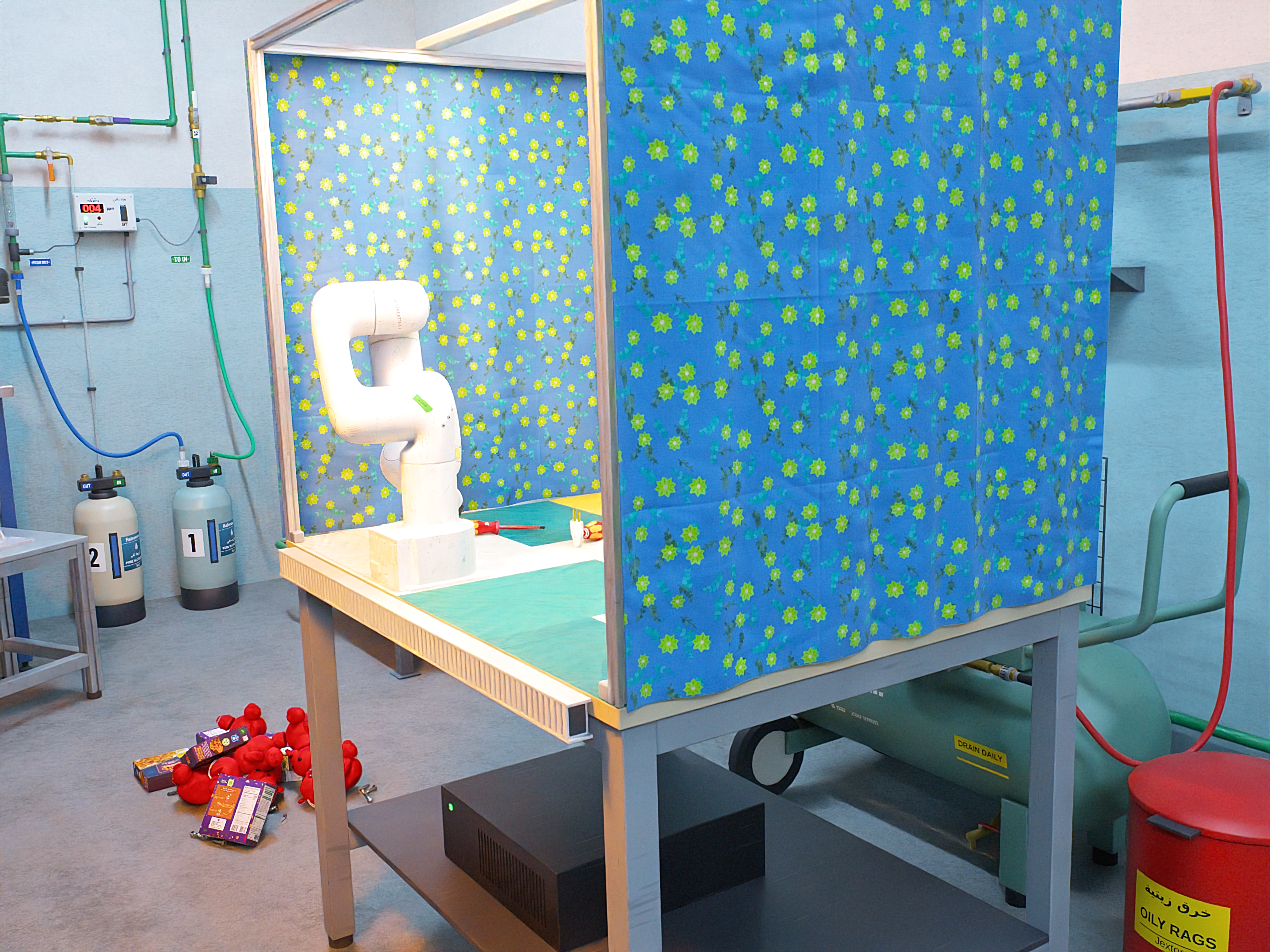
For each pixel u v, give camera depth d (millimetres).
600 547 1981
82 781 2970
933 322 1429
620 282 1187
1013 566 1576
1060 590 1630
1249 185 2230
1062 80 1506
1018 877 2261
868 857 1992
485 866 1911
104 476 4470
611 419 1215
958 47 1396
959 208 1429
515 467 2356
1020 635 1630
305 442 2126
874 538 1437
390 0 4844
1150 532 1973
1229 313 2289
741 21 1228
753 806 1909
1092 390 1625
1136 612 2528
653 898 1335
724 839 1884
